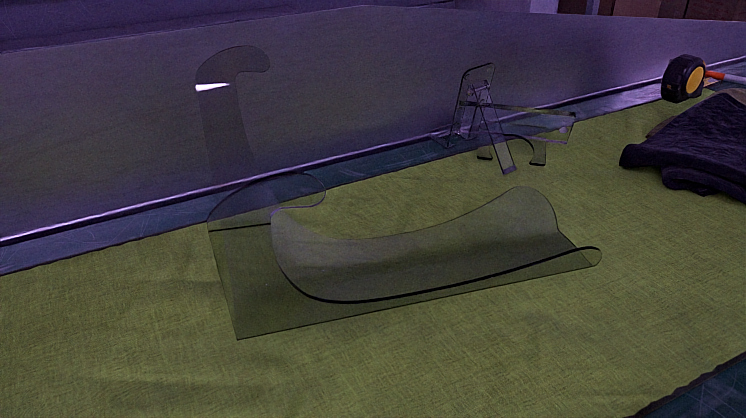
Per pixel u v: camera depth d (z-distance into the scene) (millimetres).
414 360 462
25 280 550
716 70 1028
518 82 841
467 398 430
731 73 1014
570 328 491
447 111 804
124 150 619
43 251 590
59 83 558
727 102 771
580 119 852
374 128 759
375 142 771
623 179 702
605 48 892
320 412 421
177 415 420
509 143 787
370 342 479
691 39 981
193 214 646
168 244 597
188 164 661
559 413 419
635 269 557
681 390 435
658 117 856
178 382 445
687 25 958
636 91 946
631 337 481
